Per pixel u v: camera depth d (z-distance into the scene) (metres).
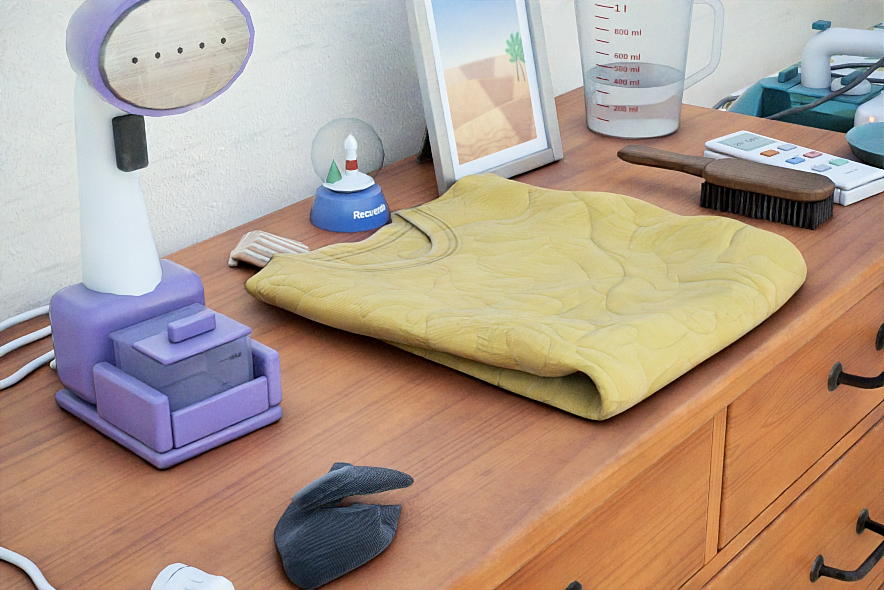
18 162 1.119
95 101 0.892
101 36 0.813
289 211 1.322
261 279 1.108
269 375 0.948
